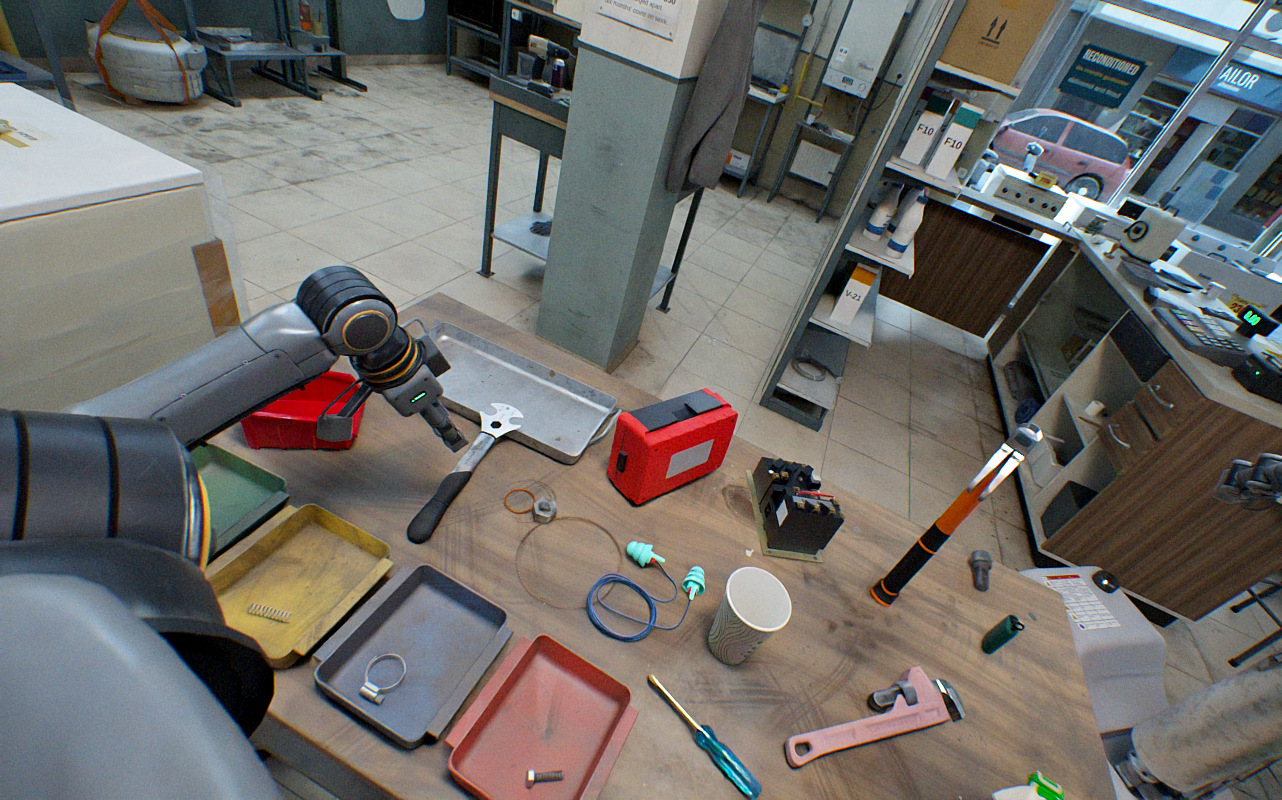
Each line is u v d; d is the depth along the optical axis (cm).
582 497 81.9
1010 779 66.1
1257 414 170.6
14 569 13.9
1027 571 171.0
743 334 314.5
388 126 416.1
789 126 530.8
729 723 62.4
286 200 292.6
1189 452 183.1
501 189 381.7
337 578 62.8
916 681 70.2
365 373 54.7
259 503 67.3
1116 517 202.9
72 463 17.5
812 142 530.2
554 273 225.1
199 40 354.0
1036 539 226.2
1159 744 135.4
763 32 499.3
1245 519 186.7
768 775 59.3
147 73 318.1
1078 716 75.6
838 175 496.5
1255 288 406.8
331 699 54.1
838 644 74.2
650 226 210.5
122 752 8.9
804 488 88.1
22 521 16.0
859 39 450.5
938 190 321.1
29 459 16.8
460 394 91.4
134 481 18.4
